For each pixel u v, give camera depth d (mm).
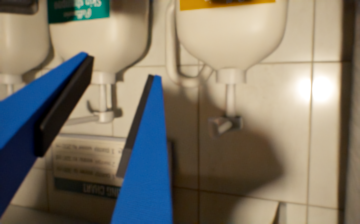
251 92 500
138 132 58
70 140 636
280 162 494
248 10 350
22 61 543
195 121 542
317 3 451
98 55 446
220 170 533
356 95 398
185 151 555
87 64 76
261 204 512
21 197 728
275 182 500
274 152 496
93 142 614
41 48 563
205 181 546
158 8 548
